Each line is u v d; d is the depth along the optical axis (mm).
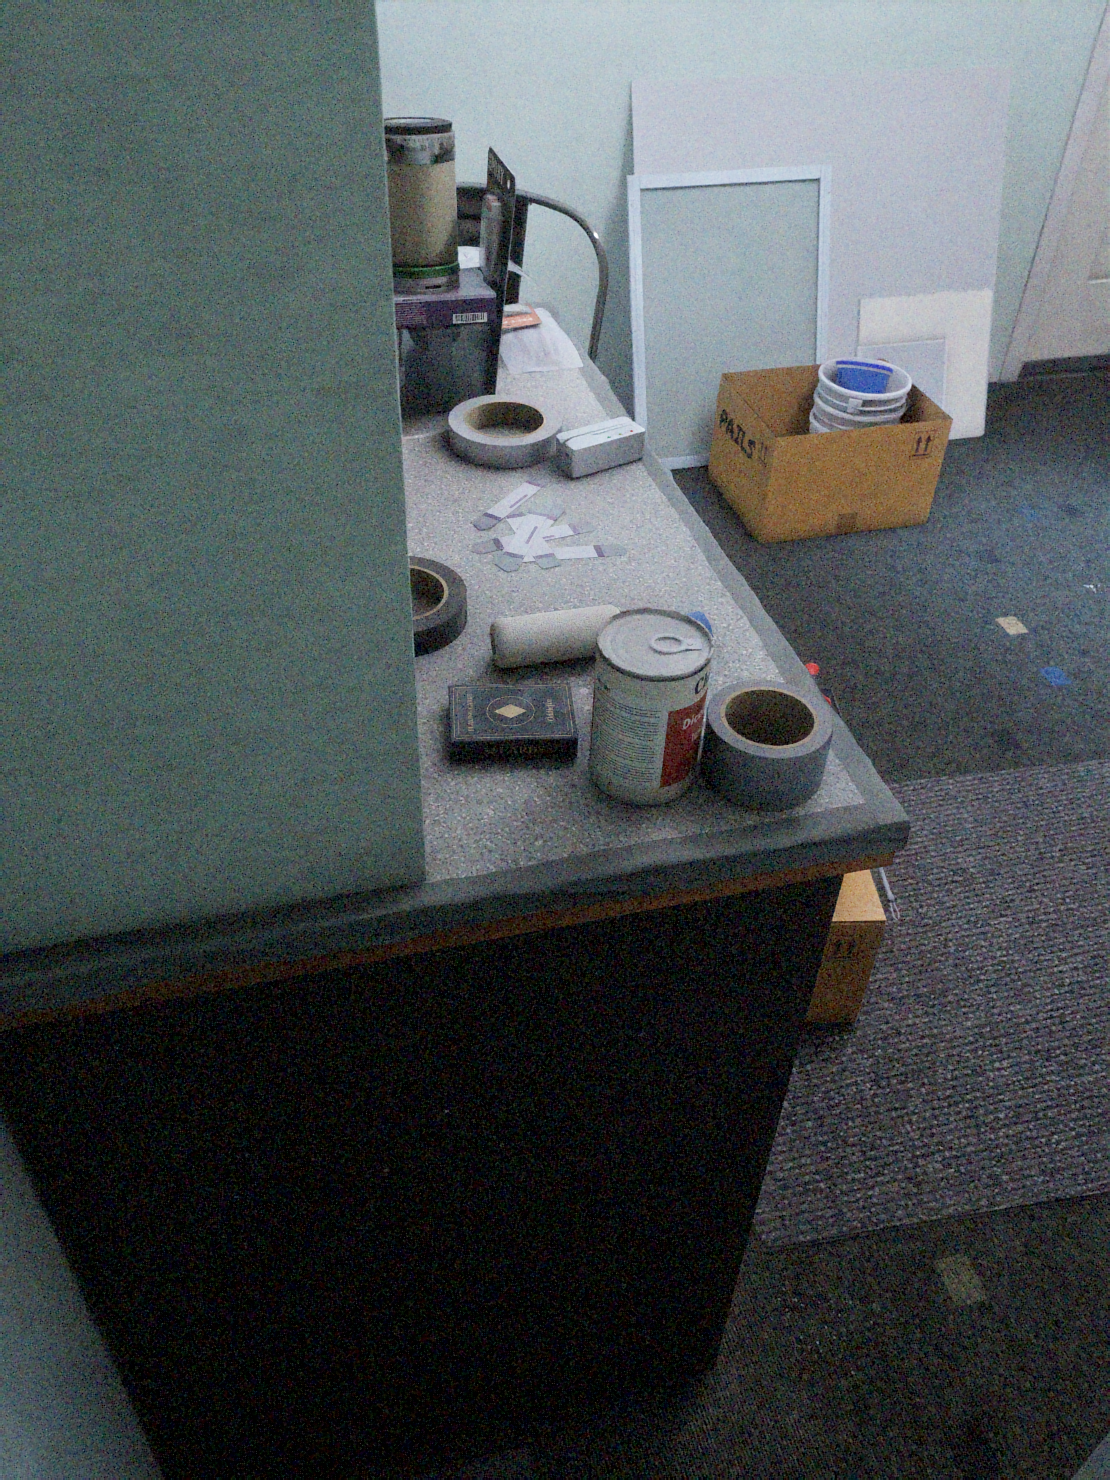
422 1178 982
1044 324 3398
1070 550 2788
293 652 631
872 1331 1439
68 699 615
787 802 820
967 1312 1460
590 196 2850
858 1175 1584
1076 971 1850
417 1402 1249
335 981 800
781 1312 1452
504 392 1307
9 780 637
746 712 858
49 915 704
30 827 660
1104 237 3294
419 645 939
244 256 502
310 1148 914
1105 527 2870
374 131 485
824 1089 1680
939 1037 1751
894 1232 1532
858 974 1693
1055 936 1902
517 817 813
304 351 533
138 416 532
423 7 2522
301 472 568
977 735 2277
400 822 728
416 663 939
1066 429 3255
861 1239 1524
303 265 510
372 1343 1141
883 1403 1379
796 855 813
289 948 741
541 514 1111
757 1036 976
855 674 2411
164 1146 866
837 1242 1520
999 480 3032
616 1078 962
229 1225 952
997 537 2824
